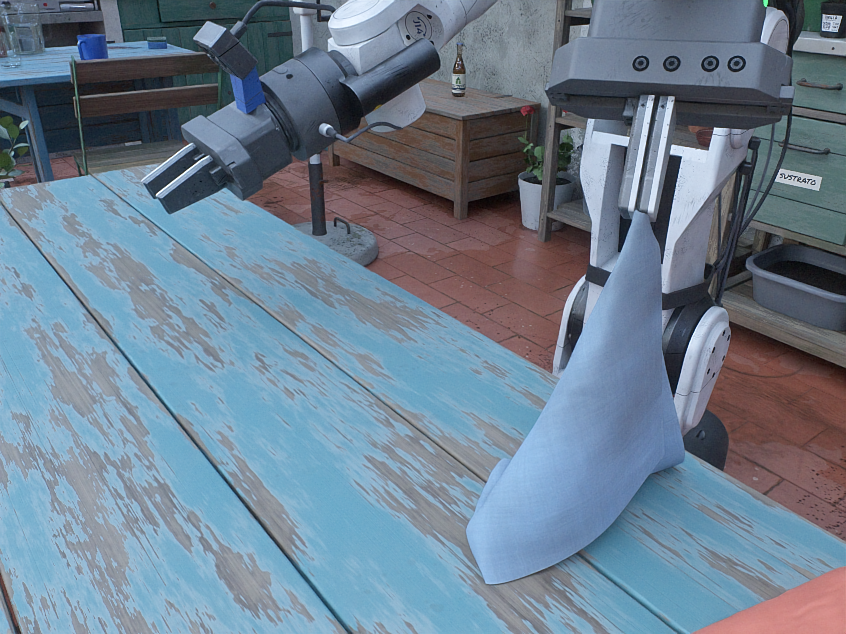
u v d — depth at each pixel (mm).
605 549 444
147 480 498
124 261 835
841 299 1950
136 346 661
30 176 3746
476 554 424
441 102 3220
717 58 358
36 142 2194
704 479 503
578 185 3257
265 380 612
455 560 435
